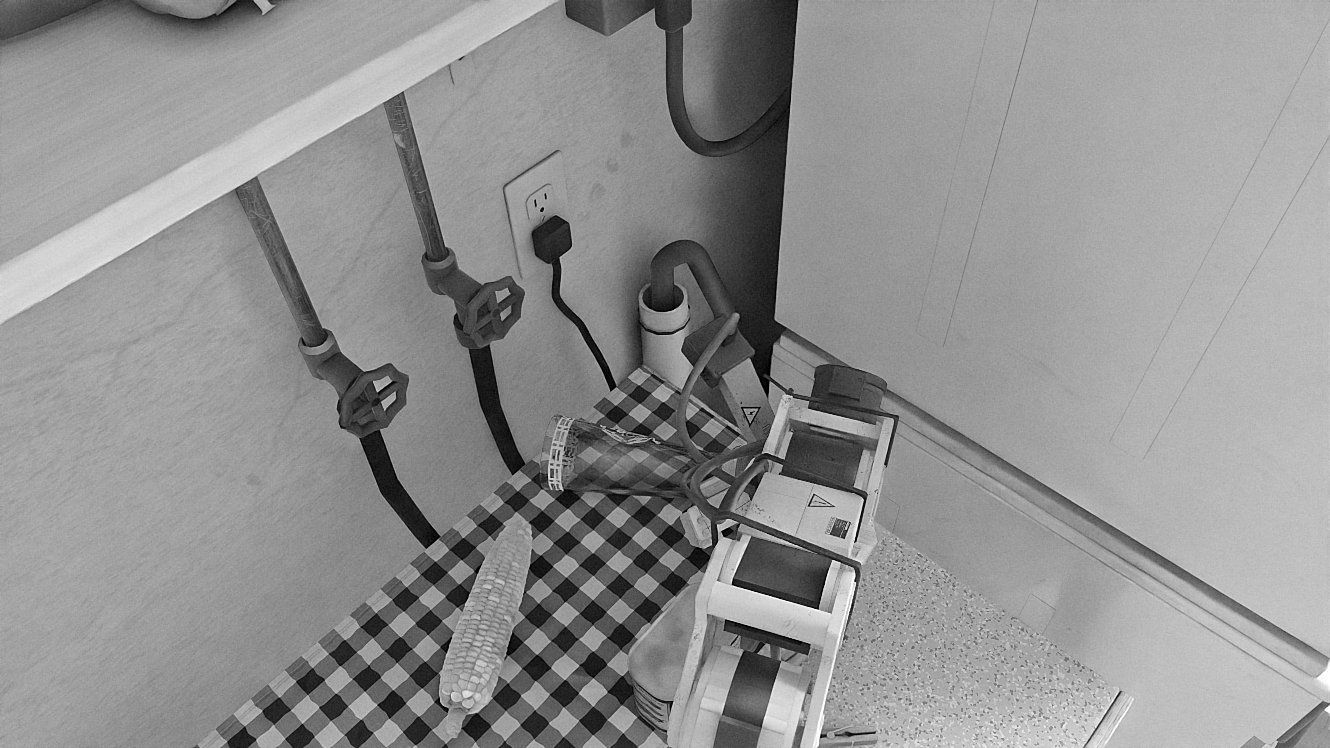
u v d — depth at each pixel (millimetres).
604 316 1129
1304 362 719
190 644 890
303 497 903
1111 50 680
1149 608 993
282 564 929
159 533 797
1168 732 1092
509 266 955
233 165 389
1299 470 777
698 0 966
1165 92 672
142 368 706
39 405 661
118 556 777
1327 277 671
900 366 1034
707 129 1092
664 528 960
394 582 933
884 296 987
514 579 889
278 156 402
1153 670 1046
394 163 784
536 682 868
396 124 720
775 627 536
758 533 602
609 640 890
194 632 886
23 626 743
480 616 859
